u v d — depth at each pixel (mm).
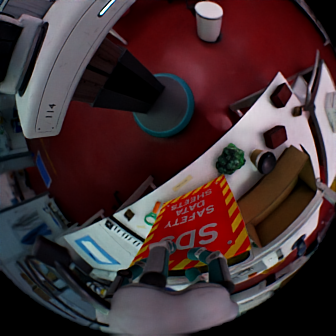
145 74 688
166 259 67
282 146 282
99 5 98
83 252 852
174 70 1261
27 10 76
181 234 224
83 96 441
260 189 261
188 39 1161
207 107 1182
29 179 3567
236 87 1050
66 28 94
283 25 552
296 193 214
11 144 2332
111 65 452
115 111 1553
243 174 347
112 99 604
